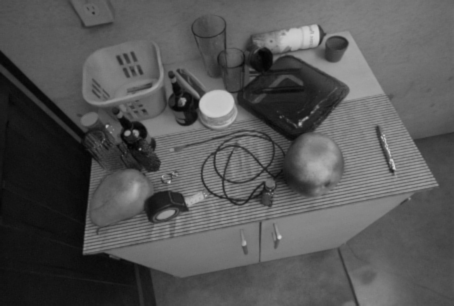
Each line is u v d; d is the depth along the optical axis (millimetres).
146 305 1191
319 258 1358
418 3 812
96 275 906
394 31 889
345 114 698
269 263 1366
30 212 710
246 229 695
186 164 667
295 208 593
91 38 735
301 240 970
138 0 670
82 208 974
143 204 573
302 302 1273
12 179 687
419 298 1242
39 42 720
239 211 600
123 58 748
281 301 1282
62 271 747
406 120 1413
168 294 1337
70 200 915
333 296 1274
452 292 1242
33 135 837
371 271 1310
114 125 745
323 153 519
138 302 1162
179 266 1014
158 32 753
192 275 1369
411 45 956
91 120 636
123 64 824
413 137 1606
